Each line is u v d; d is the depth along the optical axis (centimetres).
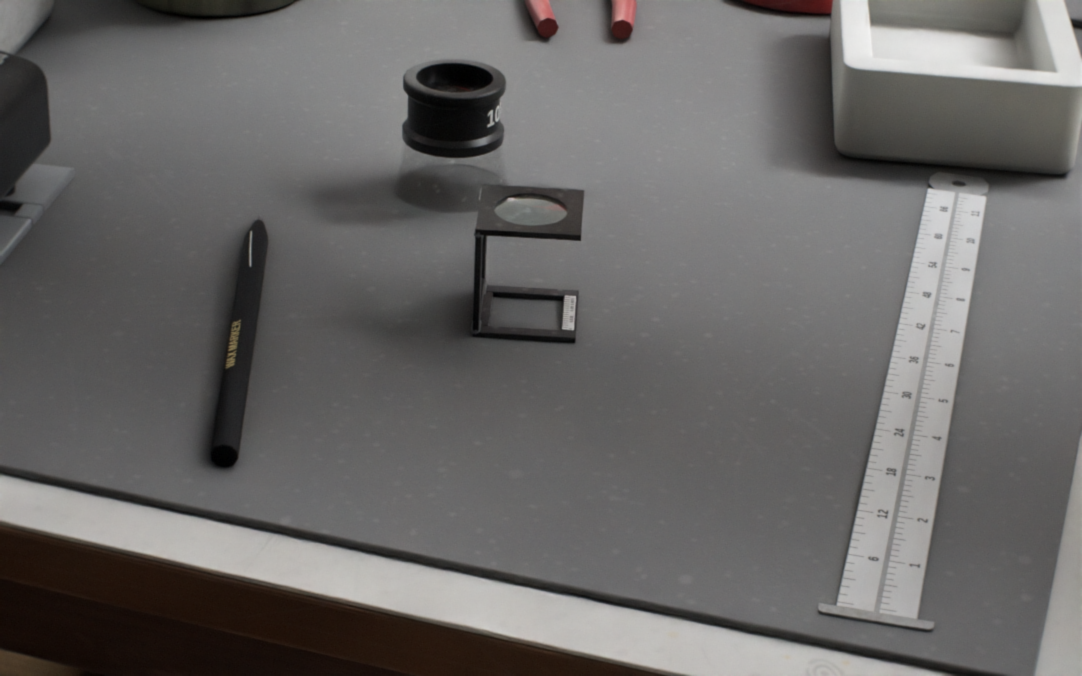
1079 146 96.7
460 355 78.6
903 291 84.2
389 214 88.0
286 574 67.3
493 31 105.2
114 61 100.3
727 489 71.9
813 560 68.6
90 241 84.9
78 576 69.0
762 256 86.2
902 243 87.7
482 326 80.0
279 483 71.1
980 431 75.7
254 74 99.6
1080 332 82.1
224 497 70.2
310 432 73.8
